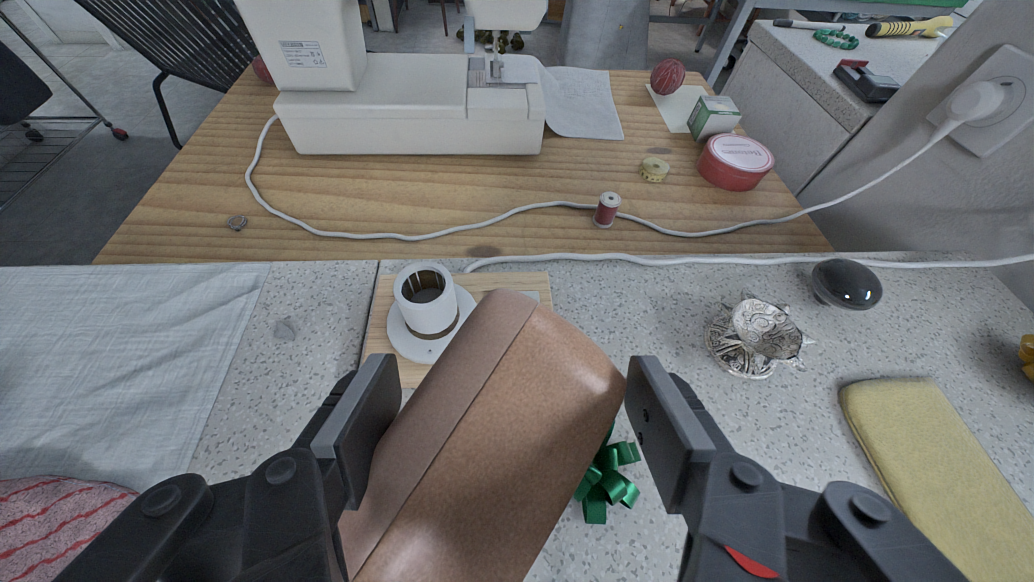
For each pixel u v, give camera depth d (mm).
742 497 62
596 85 708
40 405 226
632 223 486
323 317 273
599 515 193
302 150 522
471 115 491
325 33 422
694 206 512
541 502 89
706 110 576
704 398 249
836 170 538
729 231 481
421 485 86
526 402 92
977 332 290
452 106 481
